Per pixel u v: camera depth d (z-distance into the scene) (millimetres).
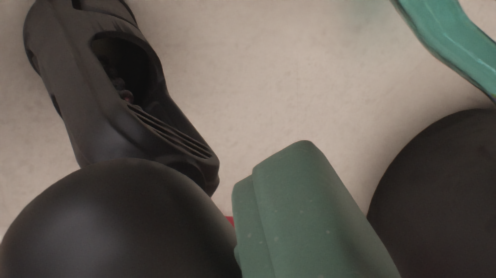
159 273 54
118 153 106
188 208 63
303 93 262
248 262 51
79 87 125
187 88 237
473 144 271
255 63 246
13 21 201
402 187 283
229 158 257
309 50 256
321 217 51
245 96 250
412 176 281
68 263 58
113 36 158
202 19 230
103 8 179
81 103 119
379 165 297
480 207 240
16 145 216
